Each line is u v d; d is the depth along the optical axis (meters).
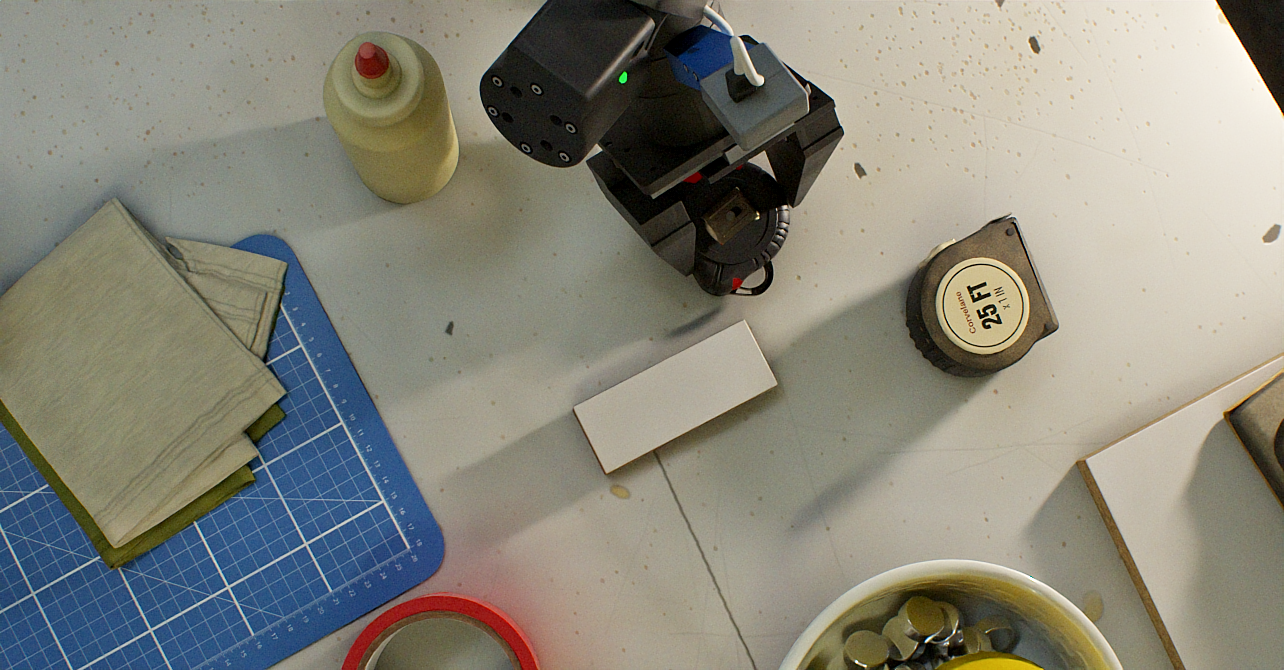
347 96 0.757
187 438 0.864
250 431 0.881
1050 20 0.948
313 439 0.886
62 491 0.862
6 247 0.891
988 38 0.944
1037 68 0.944
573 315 0.907
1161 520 0.895
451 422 0.895
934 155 0.933
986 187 0.932
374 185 0.874
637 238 0.915
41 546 0.869
